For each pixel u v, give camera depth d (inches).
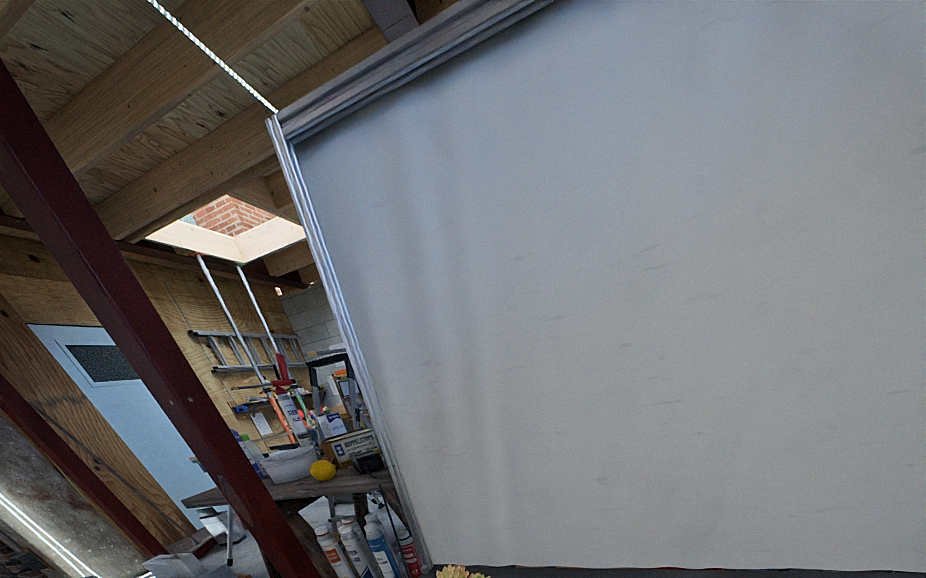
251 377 176.47
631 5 11.85
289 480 48.26
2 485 92.03
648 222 14.96
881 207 13.16
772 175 13.29
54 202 20.96
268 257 157.79
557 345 18.73
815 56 11.52
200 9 57.60
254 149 84.13
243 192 98.32
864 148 12.36
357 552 46.07
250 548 124.20
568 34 12.49
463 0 12.16
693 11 11.61
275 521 36.52
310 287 183.18
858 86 11.65
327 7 62.69
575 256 16.27
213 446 30.26
